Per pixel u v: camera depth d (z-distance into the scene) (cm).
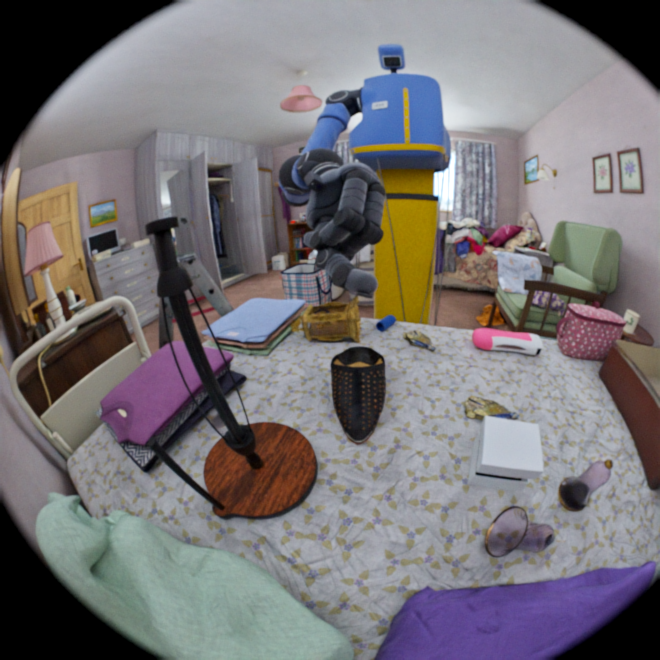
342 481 29.2
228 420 21.6
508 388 44.5
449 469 29.9
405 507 25.2
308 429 38.0
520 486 23.6
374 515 24.5
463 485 27.1
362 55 87.7
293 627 7.2
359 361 53.2
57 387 27.6
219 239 296.5
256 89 123.9
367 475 30.2
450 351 58.5
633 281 76.9
